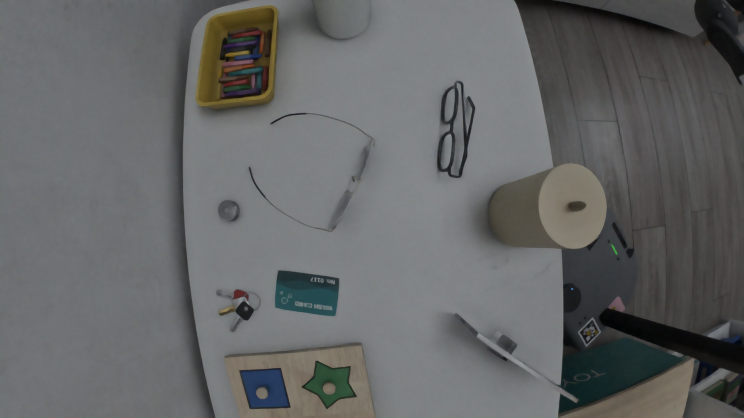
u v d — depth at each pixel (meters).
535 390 0.507
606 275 0.874
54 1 0.201
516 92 0.527
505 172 0.521
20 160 0.198
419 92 0.526
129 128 0.393
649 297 1.031
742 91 1.080
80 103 0.286
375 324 0.511
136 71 0.398
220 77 0.514
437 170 0.521
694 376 0.865
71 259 0.272
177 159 0.533
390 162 0.521
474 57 0.529
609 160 1.051
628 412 0.631
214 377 0.505
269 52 0.519
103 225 0.335
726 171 1.056
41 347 0.202
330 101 0.525
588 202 0.352
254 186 0.519
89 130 0.308
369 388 0.491
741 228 1.045
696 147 1.058
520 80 0.528
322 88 0.525
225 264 0.513
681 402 0.631
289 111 0.524
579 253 0.876
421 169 0.521
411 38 0.530
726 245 1.041
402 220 0.518
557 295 0.514
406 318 0.512
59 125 0.254
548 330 0.511
